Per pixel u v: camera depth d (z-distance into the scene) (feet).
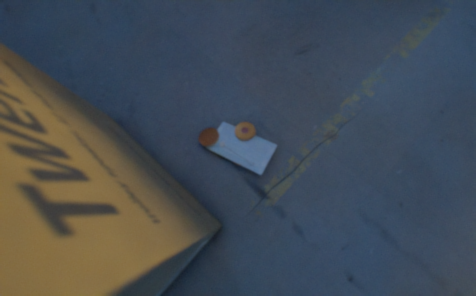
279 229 1.604
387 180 1.683
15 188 0.331
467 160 1.707
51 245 0.292
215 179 1.738
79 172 0.541
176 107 1.952
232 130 1.837
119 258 0.376
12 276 0.222
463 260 1.497
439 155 1.727
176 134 1.871
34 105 0.688
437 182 1.664
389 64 2.005
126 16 2.314
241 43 2.145
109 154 0.878
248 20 2.232
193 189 1.720
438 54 2.017
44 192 0.374
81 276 0.285
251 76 2.023
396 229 1.574
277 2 2.292
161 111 1.946
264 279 1.509
